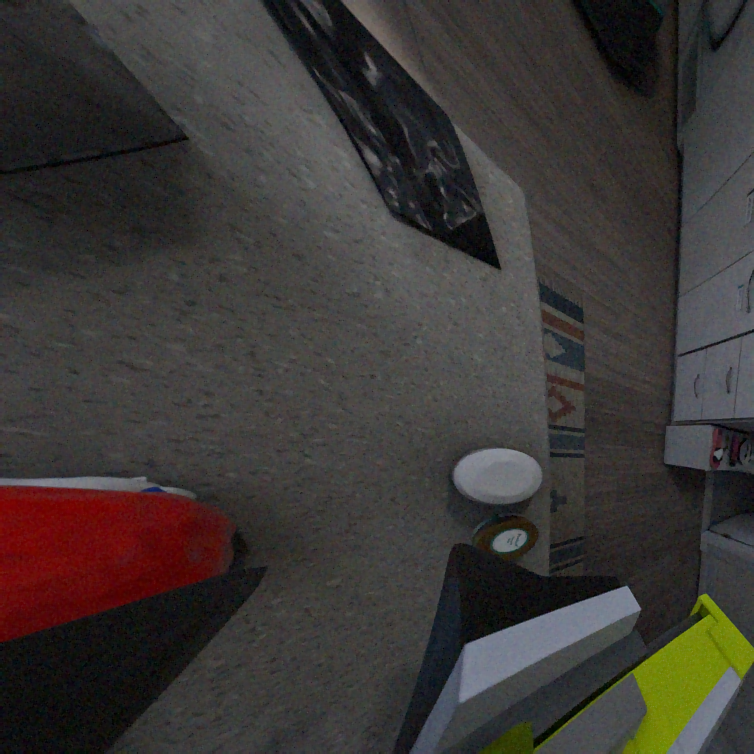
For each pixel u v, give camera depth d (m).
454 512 0.245
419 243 0.218
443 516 0.240
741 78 1.126
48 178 0.160
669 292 1.485
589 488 1.228
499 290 0.251
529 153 0.938
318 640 0.213
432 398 0.225
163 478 0.173
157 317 0.169
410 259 0.215
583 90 1.064
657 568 1.768
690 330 1.381
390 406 0.212
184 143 0.174
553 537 1.120
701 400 1.351
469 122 0.840
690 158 1.320
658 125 1.326
